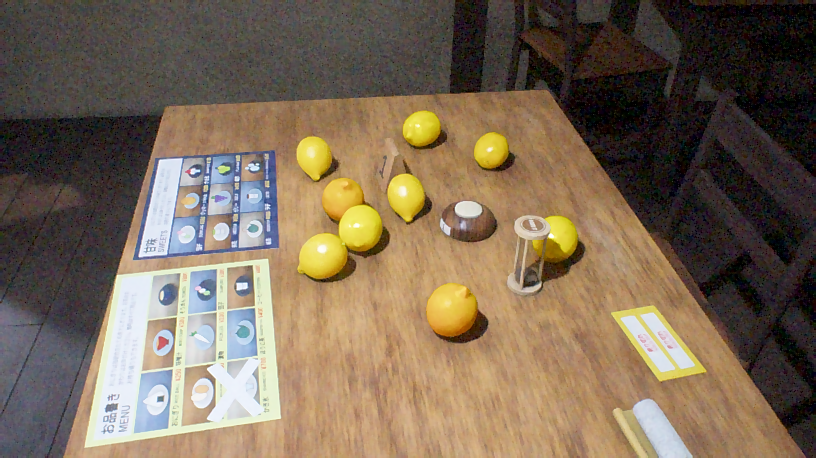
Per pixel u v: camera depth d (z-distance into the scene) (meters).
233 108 1.449
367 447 0.787
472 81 2.867
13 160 2.521
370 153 1.313
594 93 2.711
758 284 2.050
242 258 1.054
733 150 1.349
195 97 2.793
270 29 2.669
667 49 2.879
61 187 2.386
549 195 1.210
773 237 2.238
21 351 1.778
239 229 1.111
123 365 0.877
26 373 1.720
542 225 0.957
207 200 1.175
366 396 0.846
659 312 0.977
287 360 0.890
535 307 0.980
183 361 0.885
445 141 1.356
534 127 1.409
